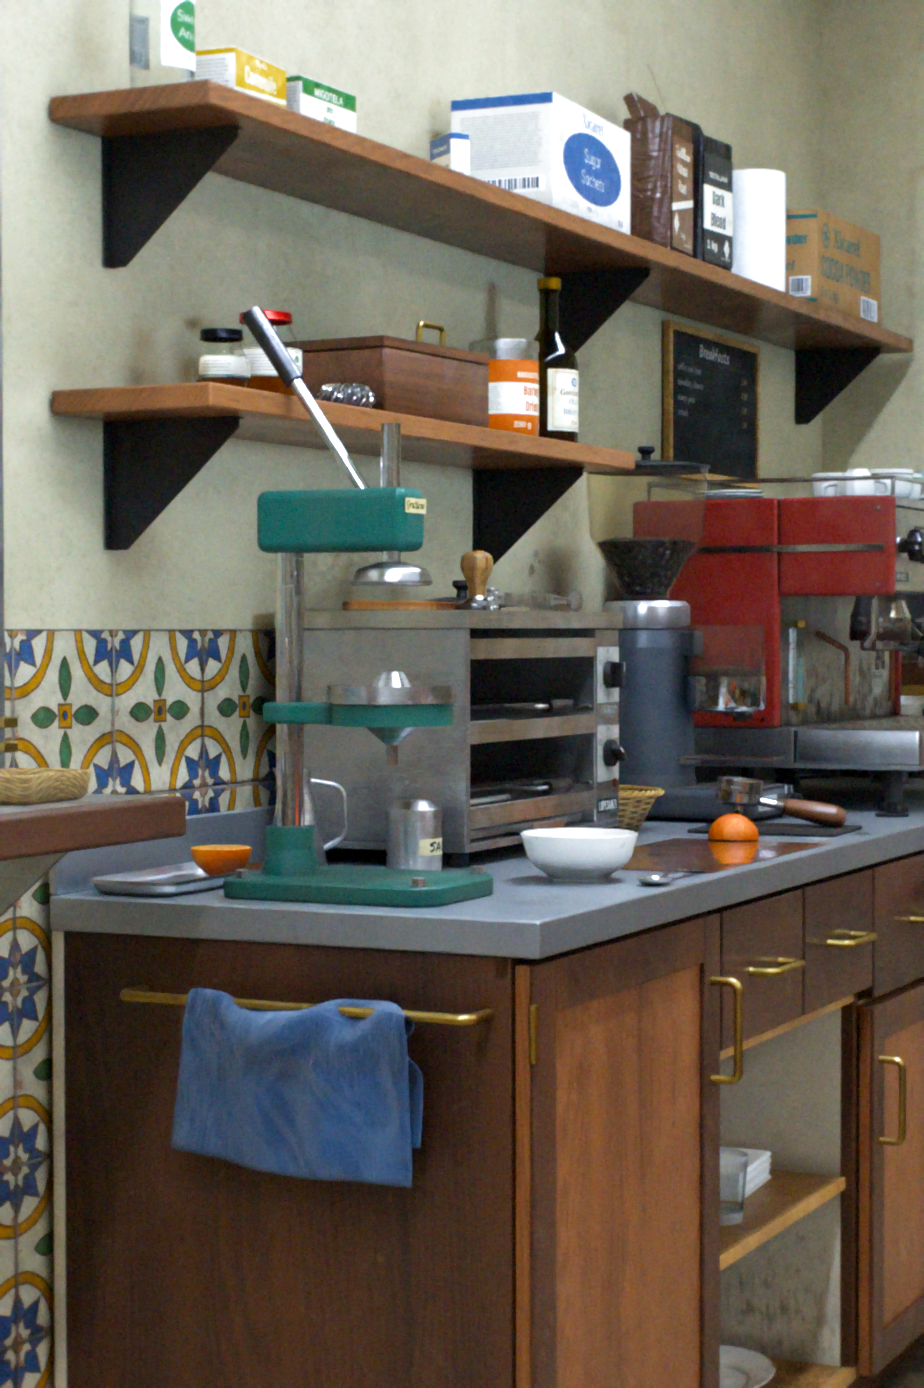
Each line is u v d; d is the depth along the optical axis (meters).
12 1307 2.837
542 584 4.118
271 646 3.337
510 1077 2.627
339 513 2.822
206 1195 2.792
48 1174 2.897
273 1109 2.675
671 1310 2.992
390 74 3.622
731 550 4.219
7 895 2.613
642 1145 2.904
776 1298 3.762
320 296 3.446
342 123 3.194
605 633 3.562
